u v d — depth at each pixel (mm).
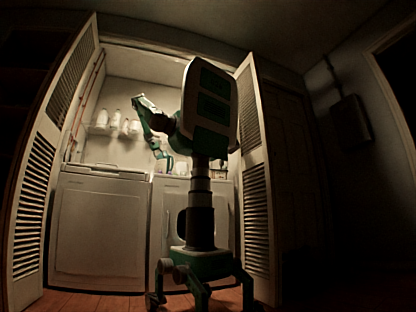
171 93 2568
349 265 1380
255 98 1403
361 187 1449
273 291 914
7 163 950
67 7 1255
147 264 1332
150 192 1576
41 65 1072
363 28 1399
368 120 1431
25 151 658
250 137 1480
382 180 1263
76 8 1294
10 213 554
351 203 1523
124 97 2275
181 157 2323
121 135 2115
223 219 1439
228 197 1556
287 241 1423
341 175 1676
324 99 1955
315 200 1696
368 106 1431
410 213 988
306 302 899
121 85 2309
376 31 1265
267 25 1639
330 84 1872
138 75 2342
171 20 1601
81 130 1746
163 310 887
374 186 1327
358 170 1501
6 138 1113
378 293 754
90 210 1124
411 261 880
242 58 1904
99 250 1065
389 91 1213
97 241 1079
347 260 1419
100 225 1120
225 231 1413
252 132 1461
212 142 1073
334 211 1690
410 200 1007
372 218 1294
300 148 1832
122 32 1422
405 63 1705
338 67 1757
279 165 1638
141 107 1106
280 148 1711
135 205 1256
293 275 1040
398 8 986
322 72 1982
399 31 1034
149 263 1165
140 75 2345
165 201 1317
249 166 1366
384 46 1232
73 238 1020
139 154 2133
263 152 1229
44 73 1080
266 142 1214
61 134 1031
